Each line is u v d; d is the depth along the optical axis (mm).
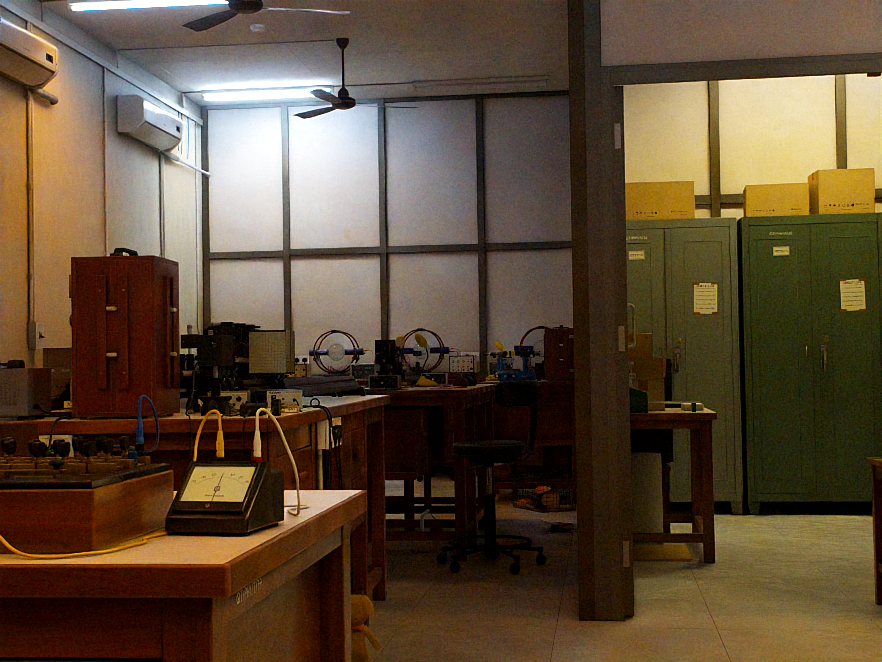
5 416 3596
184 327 12020
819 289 8361
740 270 8542
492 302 12255
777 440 8370
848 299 8336
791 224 8400
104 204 10148
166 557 1398
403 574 6210
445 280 12318
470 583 5923
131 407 3299
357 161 12459
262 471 1613
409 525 7205
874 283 8318
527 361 10043
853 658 4342
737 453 8399
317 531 1757
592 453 5038
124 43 10215
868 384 8307
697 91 9002
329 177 12490
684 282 8470
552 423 9355
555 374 9387
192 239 12308
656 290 8494
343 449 4430
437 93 12241
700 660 4336
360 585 4955
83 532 1437
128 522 1539
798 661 4306
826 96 8889
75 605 1390
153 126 10709
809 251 8375
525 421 9381
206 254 12601
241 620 1616
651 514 7026
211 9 9286
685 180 8996
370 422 5189
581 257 5063
